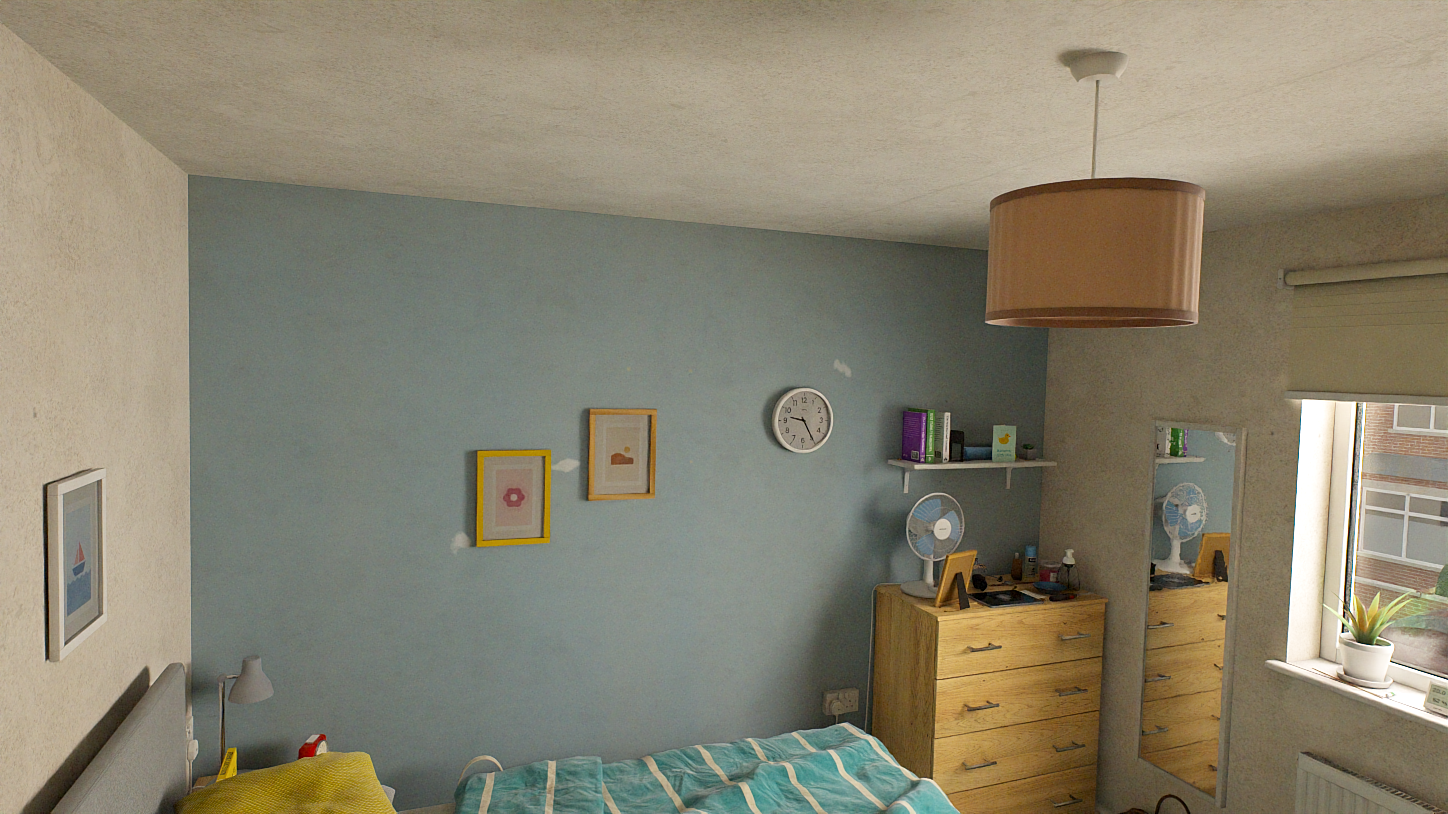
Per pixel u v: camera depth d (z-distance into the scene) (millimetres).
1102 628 3162
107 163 1721
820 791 2314
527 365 2719
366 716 2594
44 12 1232
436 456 2628
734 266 2973
